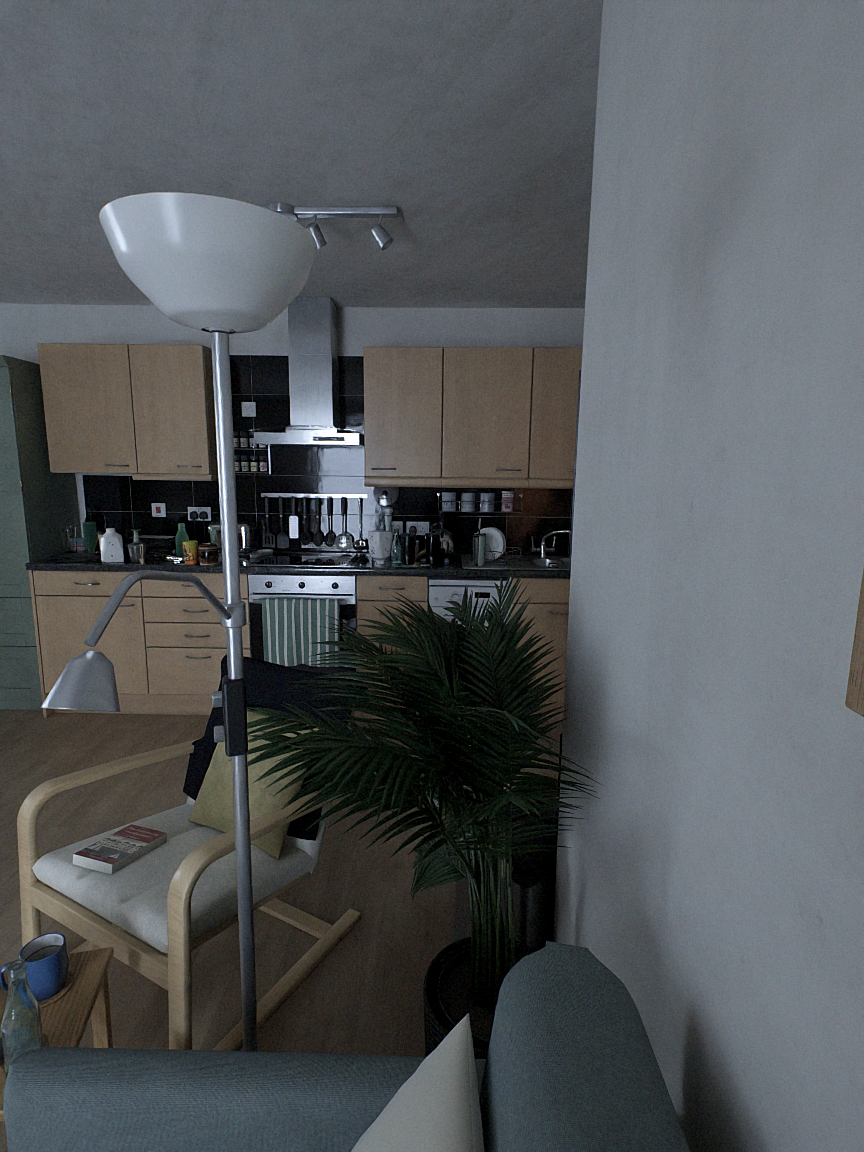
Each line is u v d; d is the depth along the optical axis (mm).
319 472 3846
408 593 3371
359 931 1948
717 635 675
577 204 2232
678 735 782
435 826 1298
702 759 710
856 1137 450
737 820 625
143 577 720
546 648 3402
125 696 3599
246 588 3393
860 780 444
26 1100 848
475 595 3360
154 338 3746
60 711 3627
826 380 491
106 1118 844
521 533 3875
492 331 3681
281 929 1954
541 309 3651
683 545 774
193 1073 866
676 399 807
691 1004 737
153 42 1419
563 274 3024
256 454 3838
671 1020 799
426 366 3415
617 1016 679
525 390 3422
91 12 1333
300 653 3393
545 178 2036
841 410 471
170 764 3017
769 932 564
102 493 3910
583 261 2835
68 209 2343
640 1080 611
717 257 694
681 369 792
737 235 647
